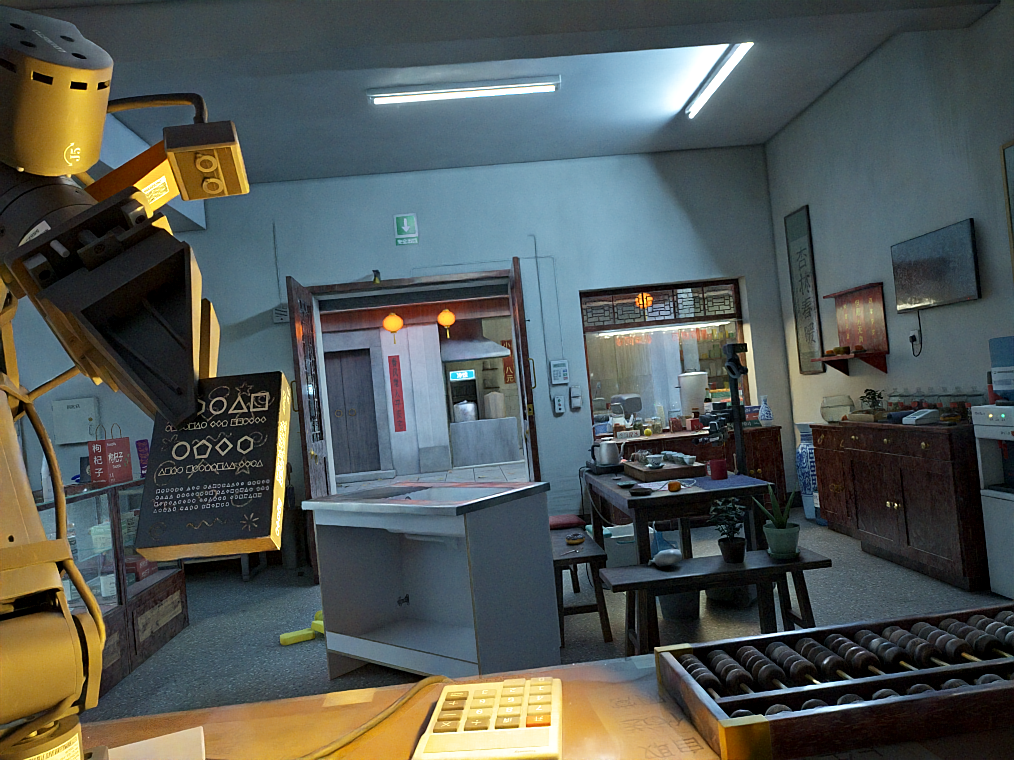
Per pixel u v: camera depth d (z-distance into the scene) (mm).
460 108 5091
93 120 392
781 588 3212
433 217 6372
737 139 6365
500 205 6409
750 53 4662
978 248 4034
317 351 6292
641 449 6009
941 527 3920
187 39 3468
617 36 3665
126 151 4809
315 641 4032
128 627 3822
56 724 511
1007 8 3672
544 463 6390
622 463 4366
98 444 3875
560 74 4699
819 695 580
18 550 514
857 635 694
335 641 3391
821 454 5454
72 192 405
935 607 3612
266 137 5274
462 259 6380
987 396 4075
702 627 3652
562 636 3549
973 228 3974
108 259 372
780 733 529
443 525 2895
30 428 6140
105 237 363
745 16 3631
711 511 3151
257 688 3415
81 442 6163
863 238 5141
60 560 527
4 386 603
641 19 3600
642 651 2959
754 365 6517
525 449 6421
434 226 6371
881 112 4792
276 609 4780
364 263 6330
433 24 3538
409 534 3372
